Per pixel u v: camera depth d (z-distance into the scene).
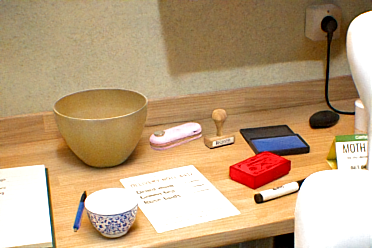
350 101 1.602
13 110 1.362
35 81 1.352
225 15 1.434
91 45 1.361
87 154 1.227
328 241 0.625
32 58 1.331
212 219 1.082
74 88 1.386
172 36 1.413
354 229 0.624
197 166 1.271
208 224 1.070
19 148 1.357
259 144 1.331
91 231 1.053
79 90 1.392
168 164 1.280
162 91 1.457
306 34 1.509
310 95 1.572
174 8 1.389
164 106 1.454
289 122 1.478
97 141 1.198
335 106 1.570
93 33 1.352
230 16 1.439
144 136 1.410
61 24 1.323
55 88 1.373
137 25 1.377
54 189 1.187
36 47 1.325
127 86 1.425
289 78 1.554
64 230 1.056
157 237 1.034
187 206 1.123
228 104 1.507
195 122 1.482
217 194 1.162
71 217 1.094
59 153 1.332
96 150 1.214
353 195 0.629
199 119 1.499
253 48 1.490
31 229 1.033
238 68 1.498
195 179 1.217
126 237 1.035
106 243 1.019
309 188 0.647
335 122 1.450
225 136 1.350
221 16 1.432
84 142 1.202
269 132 1.417
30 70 1.340
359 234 0.625
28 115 1.362
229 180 1.215
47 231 1.029
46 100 1.377
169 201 1.140
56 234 1.045
